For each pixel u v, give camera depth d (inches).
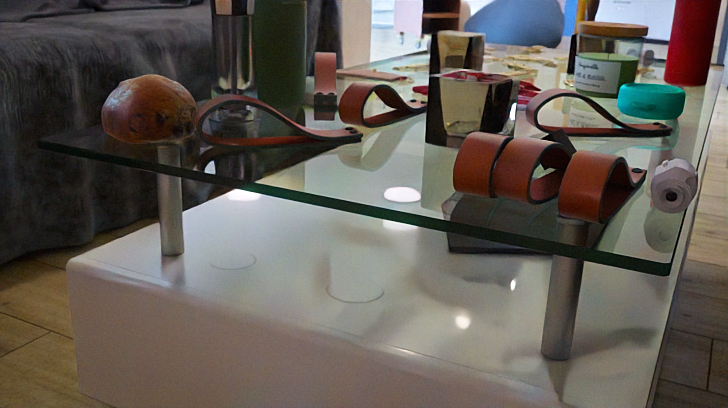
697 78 48.56
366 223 37.85
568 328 24.90
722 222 74.34
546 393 23.28
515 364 24.93
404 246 34.97
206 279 30.64
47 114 57.50
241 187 25.05
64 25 71.08
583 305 29.48
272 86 36.19
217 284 30.22
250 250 33.84
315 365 26.77
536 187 24.66
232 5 31.95
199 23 74.50
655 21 252.60
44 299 52.79
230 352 28.65
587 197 20.76
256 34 35.62
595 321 28.17
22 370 43.73
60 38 58.96
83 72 60.00
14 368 43.91
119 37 64.44
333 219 38.26
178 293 29.40
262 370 28.11
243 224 37.09
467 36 220.33
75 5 83.07
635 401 22.99
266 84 36.20
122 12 83.26
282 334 27.11
